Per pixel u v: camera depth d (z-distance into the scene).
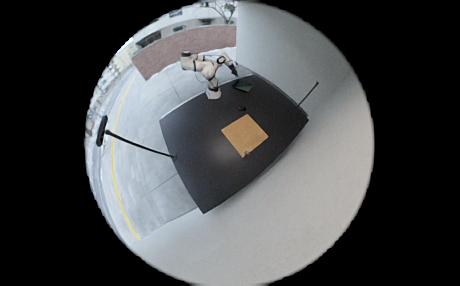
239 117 0.808
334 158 0.194
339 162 0.155
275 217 0.222
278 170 0.615
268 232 0.174
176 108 0.864
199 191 0.591
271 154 0.688
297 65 1.216
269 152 0.694
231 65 0.733
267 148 0.706
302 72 1.247
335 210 0.065
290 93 1.986
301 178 0.309
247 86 0.980
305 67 1.082
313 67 0.907
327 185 0.150
